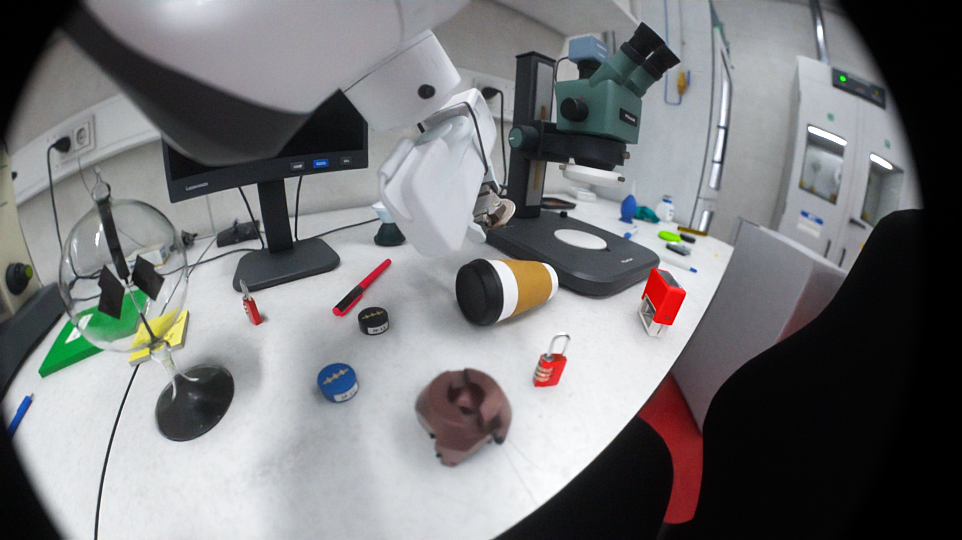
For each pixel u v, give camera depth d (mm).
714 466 216
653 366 214
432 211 192
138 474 70
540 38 742
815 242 652
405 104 169
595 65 314
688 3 470
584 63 318
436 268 385
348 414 168
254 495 100
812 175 712
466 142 245
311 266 346
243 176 277
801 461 72
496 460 145
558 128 372
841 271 312
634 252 407
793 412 119
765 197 1145
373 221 587
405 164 188
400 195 184
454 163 225
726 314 777
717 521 129
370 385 195
